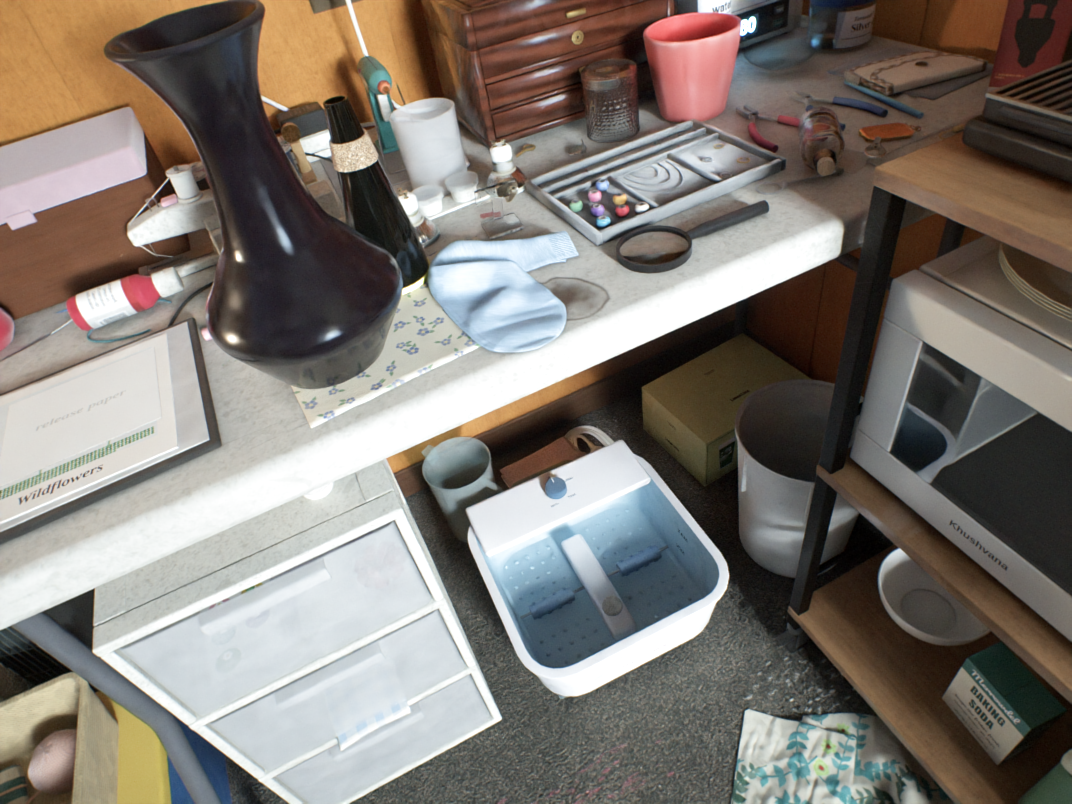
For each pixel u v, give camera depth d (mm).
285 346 453
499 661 1111
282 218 441
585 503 1124
